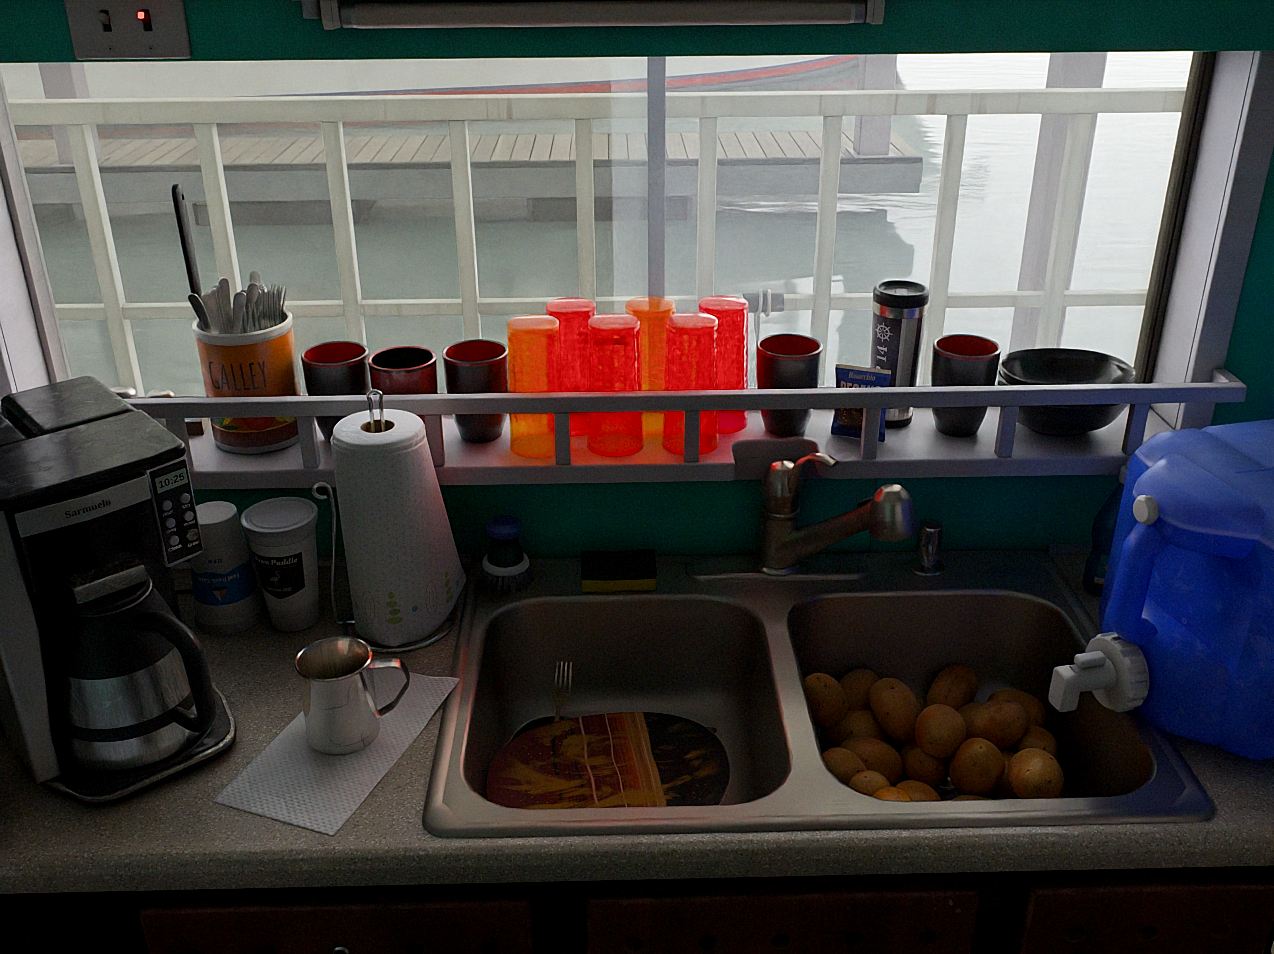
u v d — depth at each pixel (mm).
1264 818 1257
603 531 1730
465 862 1221
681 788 1440
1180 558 1350
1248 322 1611
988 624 1675
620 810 1269
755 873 1235
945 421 1649
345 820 1263
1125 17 1398
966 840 1233
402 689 1378
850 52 1408
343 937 1291
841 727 1578
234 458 1614
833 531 1589
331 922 1281
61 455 1230
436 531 1526
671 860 1225
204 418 1694
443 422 1716
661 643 1675
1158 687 1345
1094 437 1656
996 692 1640
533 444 1647
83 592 1197
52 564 1193
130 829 1254
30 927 1301
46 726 1265
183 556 1291
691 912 1287
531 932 1298
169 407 1541
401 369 1561
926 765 1512
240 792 1303
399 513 1470
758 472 1678
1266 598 1234
